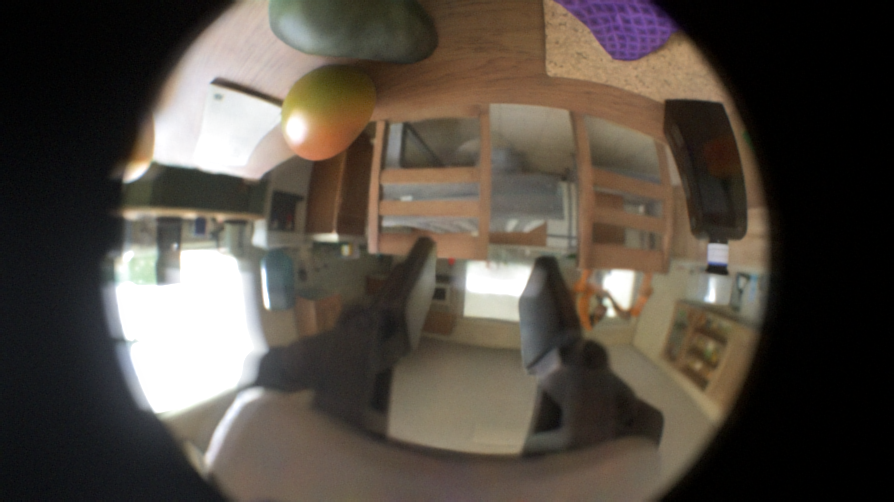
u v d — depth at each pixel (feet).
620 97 0.249
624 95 0.231
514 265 8.125
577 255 1.465
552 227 5.846
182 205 0.900
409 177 1.905
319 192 3.567
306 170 3.181
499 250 8.163
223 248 2.066
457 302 8.782
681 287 3.307
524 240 6.135
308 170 3.235
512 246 6.138
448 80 0.401
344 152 3.348
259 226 2.549
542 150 4.430
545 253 6.089
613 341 6.608
